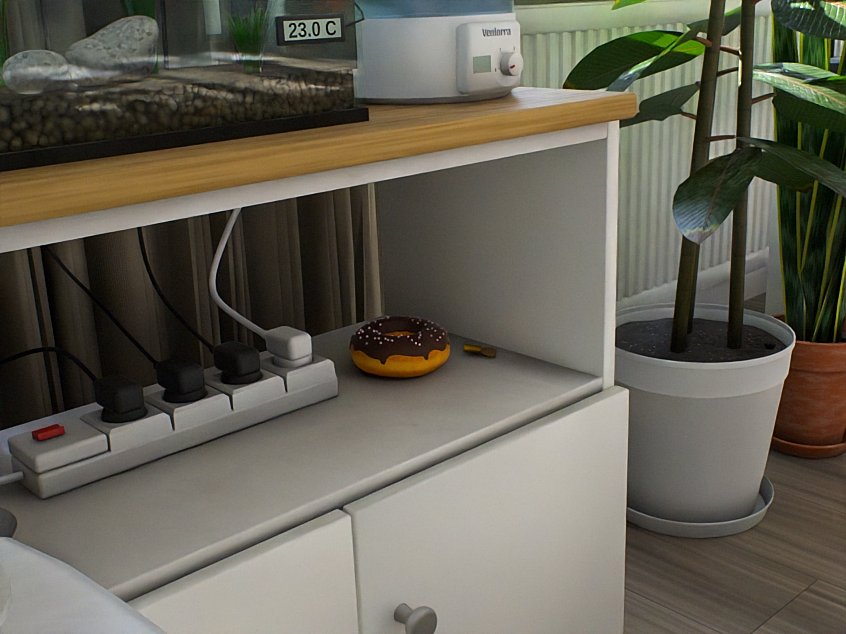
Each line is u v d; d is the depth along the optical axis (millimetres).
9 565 450
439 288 1152
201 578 700
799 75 1367
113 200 597
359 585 801
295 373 943
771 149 1299
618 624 1075
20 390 1026
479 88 880
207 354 1153
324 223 1241
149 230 1114
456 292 1133
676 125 1998
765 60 2174
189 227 1105
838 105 1298
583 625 1029
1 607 407
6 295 996
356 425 914
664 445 1431
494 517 897
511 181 1034
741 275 1430
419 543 837
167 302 1006
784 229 1662
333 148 699
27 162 613
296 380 944
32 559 455
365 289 1298
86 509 780
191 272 1121
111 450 828
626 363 1421
